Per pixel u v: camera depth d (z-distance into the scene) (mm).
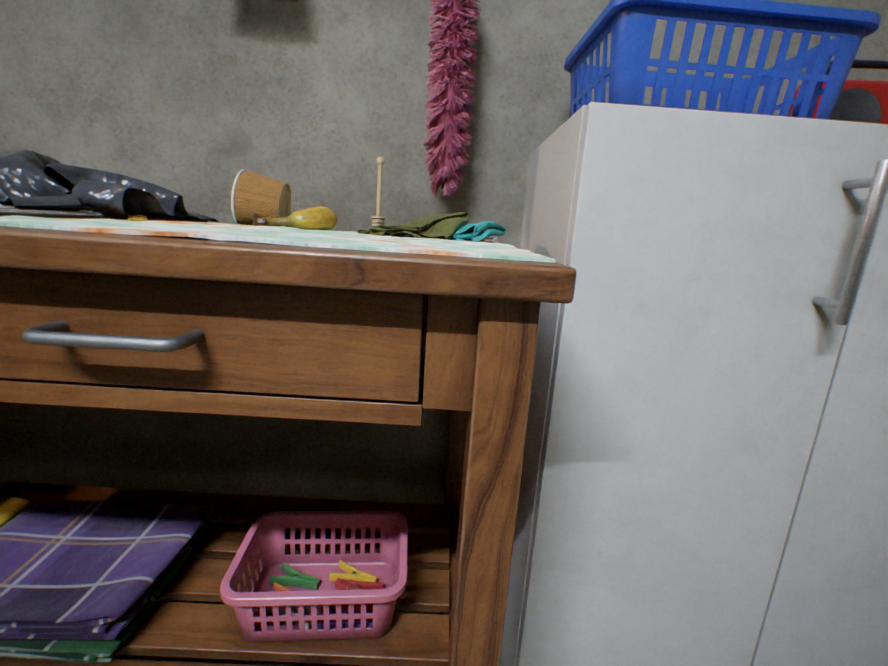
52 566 614
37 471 922
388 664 565
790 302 498
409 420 339
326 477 931
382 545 710
